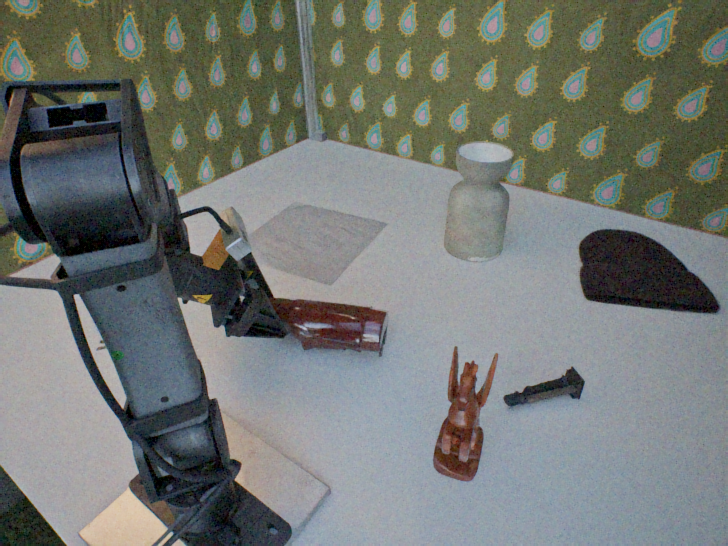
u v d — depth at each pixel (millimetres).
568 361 693
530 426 603
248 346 731
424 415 620
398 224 1032
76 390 666
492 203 841
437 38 1113
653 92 914
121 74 954
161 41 1000
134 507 516
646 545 483
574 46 955
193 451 433
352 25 1228
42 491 544
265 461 558
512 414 618
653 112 930
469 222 862
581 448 576
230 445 577
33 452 586
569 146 1055
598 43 928
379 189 1176
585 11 915
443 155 1256
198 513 444
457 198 863
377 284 855
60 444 594
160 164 1089
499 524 503
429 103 1206
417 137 1276
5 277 335
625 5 874
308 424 612
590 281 814
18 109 319
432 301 812
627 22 885
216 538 478
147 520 504
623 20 887
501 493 531
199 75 1100
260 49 1221
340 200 1131
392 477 550
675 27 847
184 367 401
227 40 1132
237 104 1216
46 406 644
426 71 1169
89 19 875
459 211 864
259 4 1175
